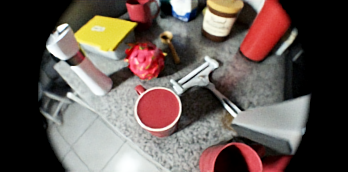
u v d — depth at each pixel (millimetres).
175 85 318
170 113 199
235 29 461
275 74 358
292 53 342
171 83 337
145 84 334
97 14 418
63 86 1294
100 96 315
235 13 324
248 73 357
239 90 329
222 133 274
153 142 264
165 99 210
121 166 977
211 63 359
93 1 375
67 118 1159
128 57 294
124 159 1005
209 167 173
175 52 363
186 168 240
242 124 51
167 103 207
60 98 1073
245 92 326
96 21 373
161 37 399
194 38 427
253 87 334
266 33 281
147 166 985
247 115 52
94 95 316
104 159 996
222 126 282
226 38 413
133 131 274
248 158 190
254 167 174
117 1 456
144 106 204
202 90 327
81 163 963
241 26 473
